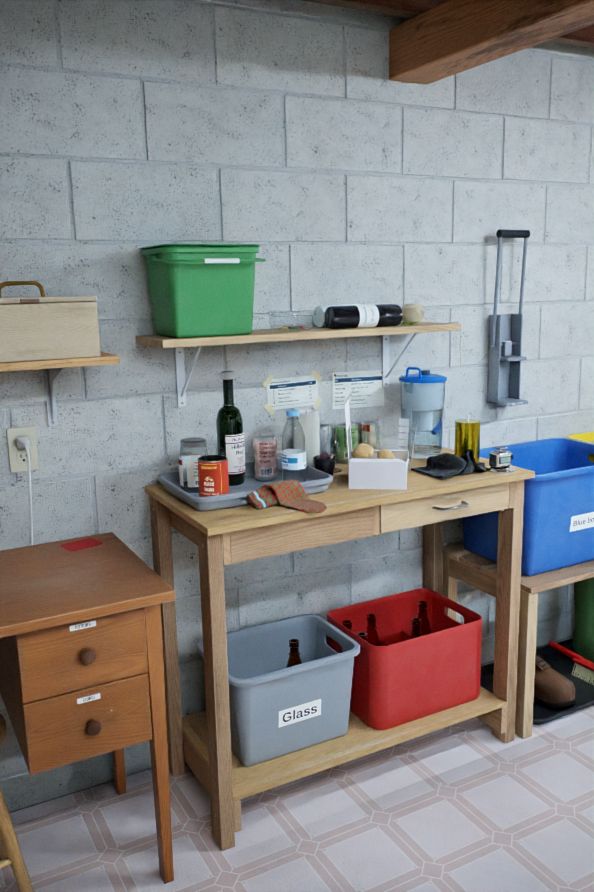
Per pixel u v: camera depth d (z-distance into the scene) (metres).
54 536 2.109
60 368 1.893
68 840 2.067
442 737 2.496
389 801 2.195
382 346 2.498
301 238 2.304
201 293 1.975
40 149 1.931
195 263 1.949
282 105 2.213
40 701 1.673
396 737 2.251
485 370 2.721
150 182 2.069
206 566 1.871
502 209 2.639
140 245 2.085
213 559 1.861
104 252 2.044
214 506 1.941
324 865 1.960
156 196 2.083
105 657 1.725
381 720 2.275
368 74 2.316
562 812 2.136
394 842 2.035
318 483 2.059
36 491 2.066
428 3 2.210
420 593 2.643
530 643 2.416
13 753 2.156
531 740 2.470
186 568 2.309
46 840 2.068
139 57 2.005
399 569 2.689
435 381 2.389
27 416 2.023
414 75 2.301
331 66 2.257
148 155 2.057
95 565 1.905
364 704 2.309
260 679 2.047
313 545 1.989
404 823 2.105
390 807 2.170
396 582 2.692
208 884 1.906
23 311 1.767
